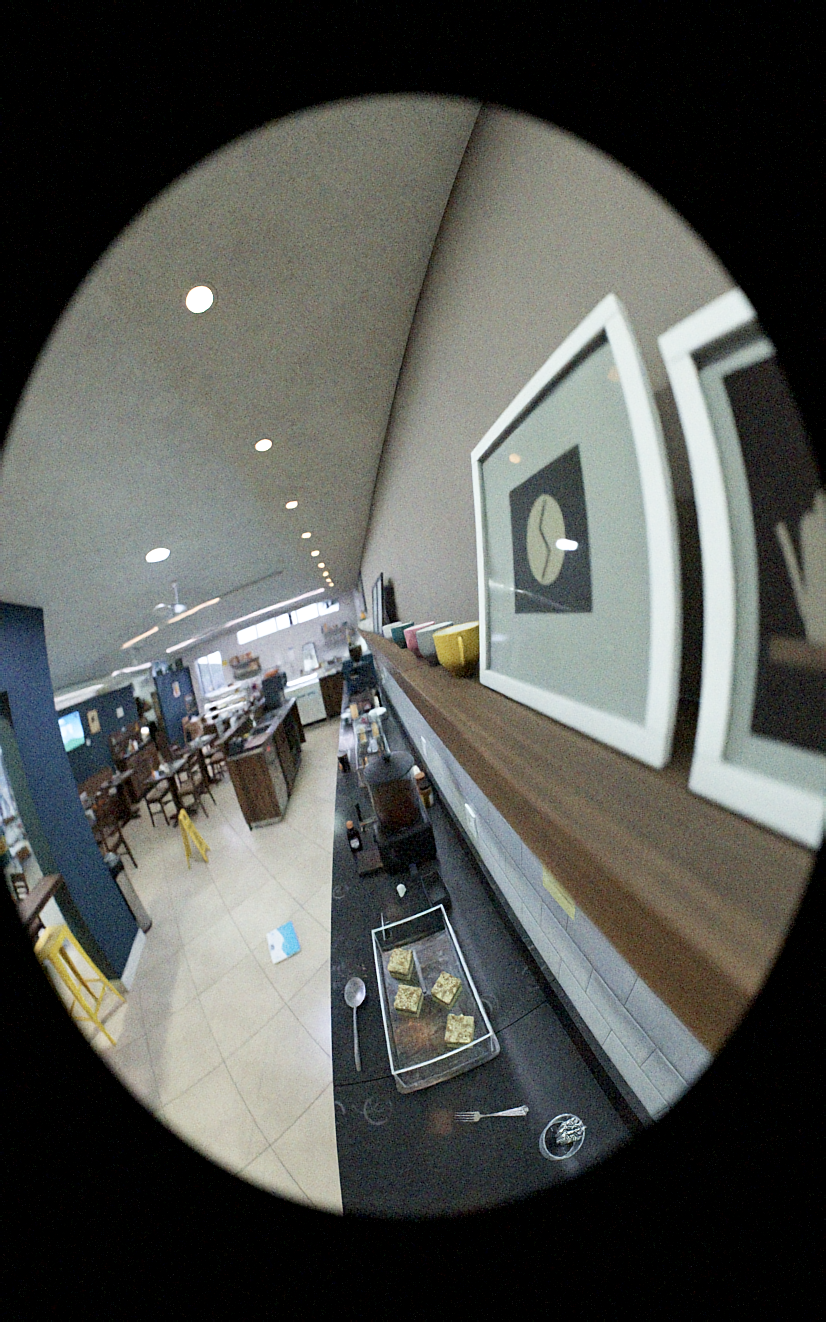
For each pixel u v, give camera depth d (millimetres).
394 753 1242
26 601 728
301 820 3277
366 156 141
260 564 3406
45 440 287
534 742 233
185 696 7821
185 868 2426
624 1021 219
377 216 260
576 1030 325
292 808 3574
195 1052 677
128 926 1208
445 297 389
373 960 730
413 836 1080
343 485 1496
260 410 700
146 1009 768
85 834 1106
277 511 1485
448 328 424
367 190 204
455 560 708
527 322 249
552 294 193
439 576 853
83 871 930
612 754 173
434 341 493
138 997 816
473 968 635
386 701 3569
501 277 247
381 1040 478
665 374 122
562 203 105
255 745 3240
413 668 667
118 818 3388
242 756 3071
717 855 64
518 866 637
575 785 164
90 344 227
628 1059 178
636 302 112
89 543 970
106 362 324
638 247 75
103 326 224
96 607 1718
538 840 168
